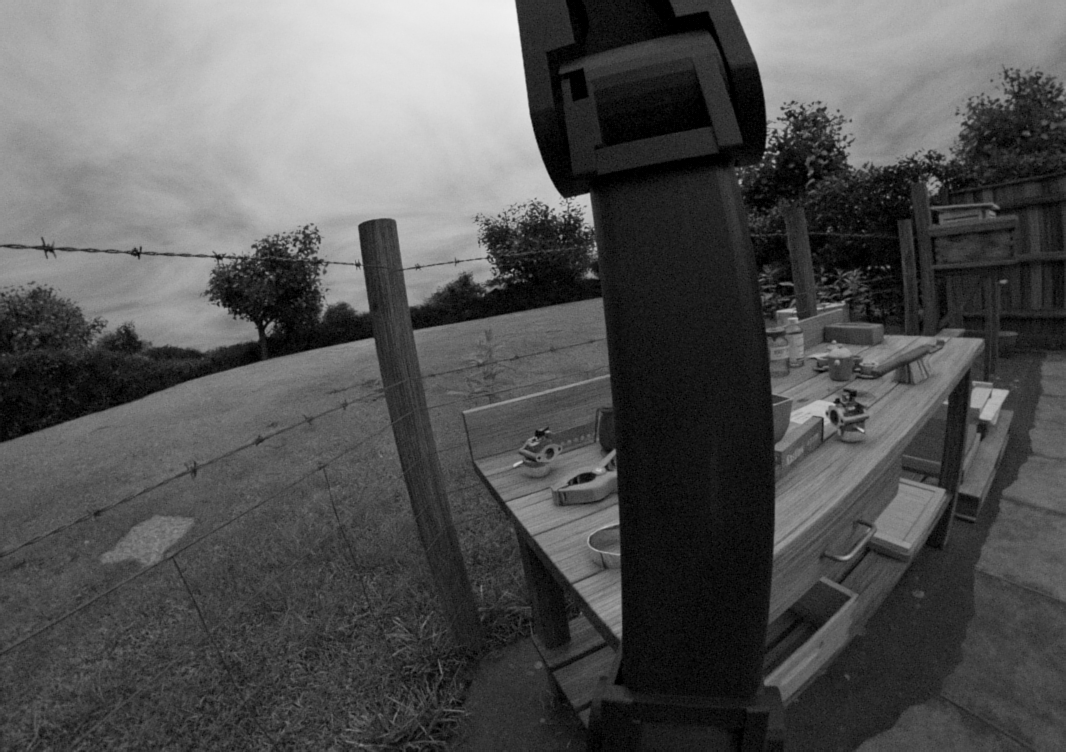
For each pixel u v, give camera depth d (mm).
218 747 665
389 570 1609
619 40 142
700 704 97
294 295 36145
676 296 114
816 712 628
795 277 1678
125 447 4380
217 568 1579
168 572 1525
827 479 467
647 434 115
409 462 1013
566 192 156
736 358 106
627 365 119
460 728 806
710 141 106
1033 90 9327
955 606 714
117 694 758
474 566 1593
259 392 8525
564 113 125
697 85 108
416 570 1604
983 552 832
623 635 117
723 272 108
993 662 518
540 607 821
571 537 490
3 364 7704
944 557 899
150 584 1370
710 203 110
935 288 1936
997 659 518
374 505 2284
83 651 901
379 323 969
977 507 964
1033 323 2286
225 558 1679
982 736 397
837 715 597
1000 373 2083
